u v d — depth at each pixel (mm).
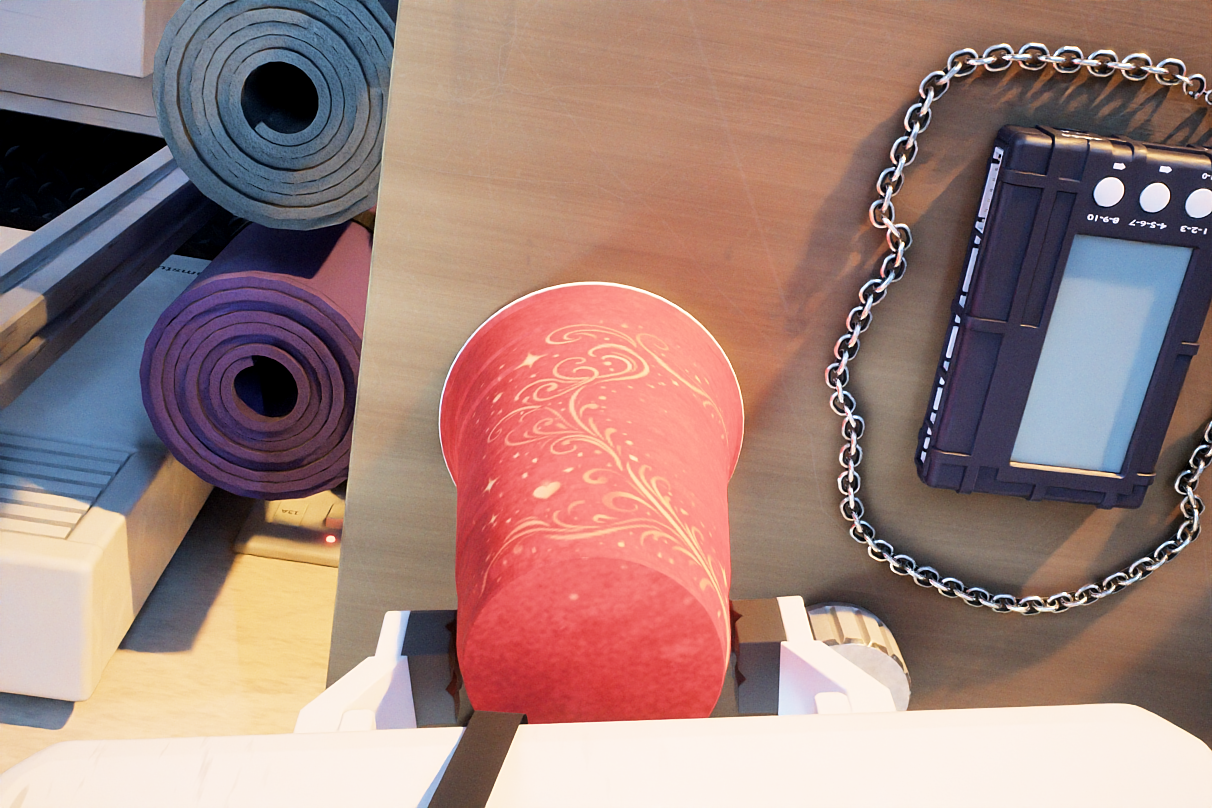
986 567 346
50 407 681
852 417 321
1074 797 189
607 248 308
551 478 241
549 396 270
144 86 984
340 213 525
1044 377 309
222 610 708
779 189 303
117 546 592
